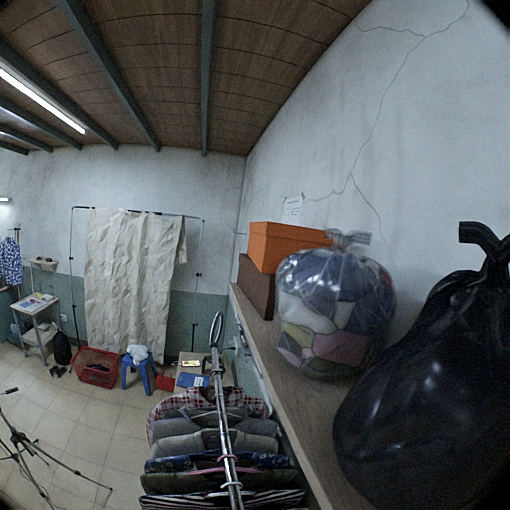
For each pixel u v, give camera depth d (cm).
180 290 242.1
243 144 195.5
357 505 6.6
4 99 52.1
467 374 5.7
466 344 7.3
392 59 28.3
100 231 190.8
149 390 186.1
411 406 7.9
